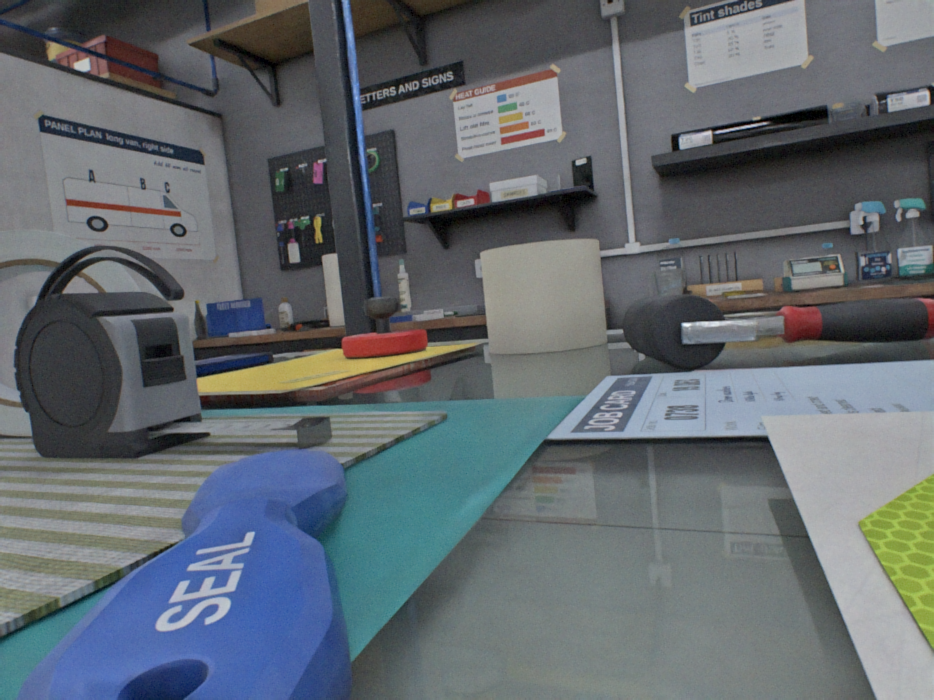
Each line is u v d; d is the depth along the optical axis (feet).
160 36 11.534
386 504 0.549
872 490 0.387
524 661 0.352
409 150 9.702
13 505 0.636
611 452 0.779
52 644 0.355
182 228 10.191
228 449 0.813
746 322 1.127
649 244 8.396
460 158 9.367
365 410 1.084
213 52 9.870
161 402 0.858
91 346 0.820
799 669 0.321
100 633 0.251
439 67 9.355
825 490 0.395
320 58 3.326
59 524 0.554
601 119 8.493
